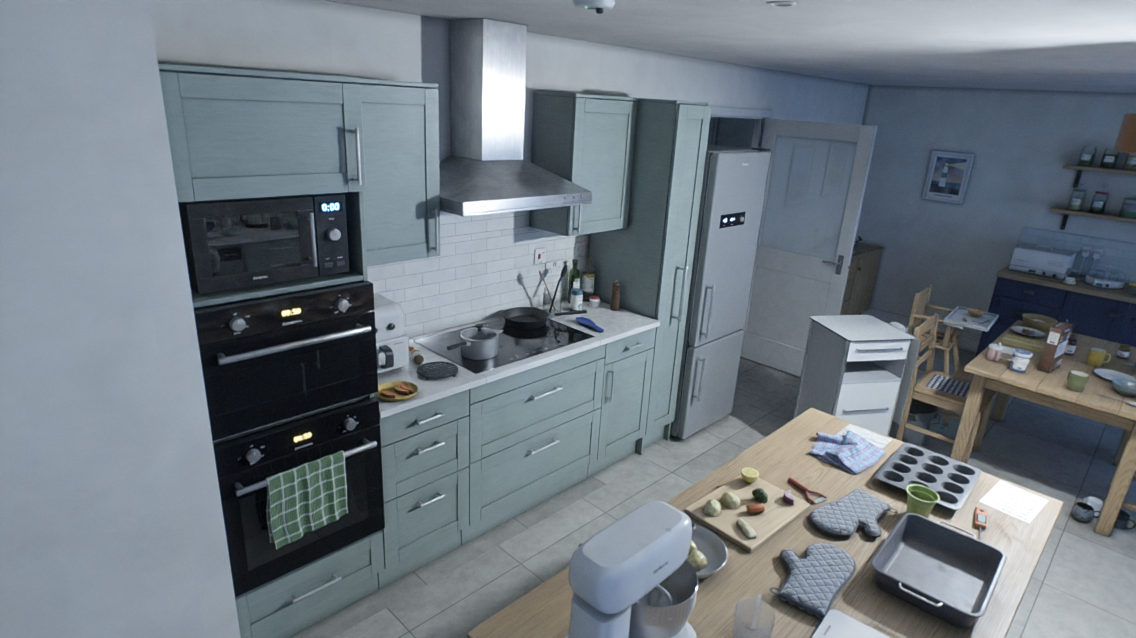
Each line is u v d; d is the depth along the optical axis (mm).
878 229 6638
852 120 6351
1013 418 4876
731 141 8810
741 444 4246
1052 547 3404
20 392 1593
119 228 1650
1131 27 1934
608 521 3385
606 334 3445
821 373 3989
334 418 2339
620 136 3498
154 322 1765
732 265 4027
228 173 1896
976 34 2300
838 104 6031
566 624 1533
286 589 2413
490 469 3052
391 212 2623
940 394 4076
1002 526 2014
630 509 3496
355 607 2725
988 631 1593
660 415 4053
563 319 3635
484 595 2834
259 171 1956
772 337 5491
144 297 1732
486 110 2899
